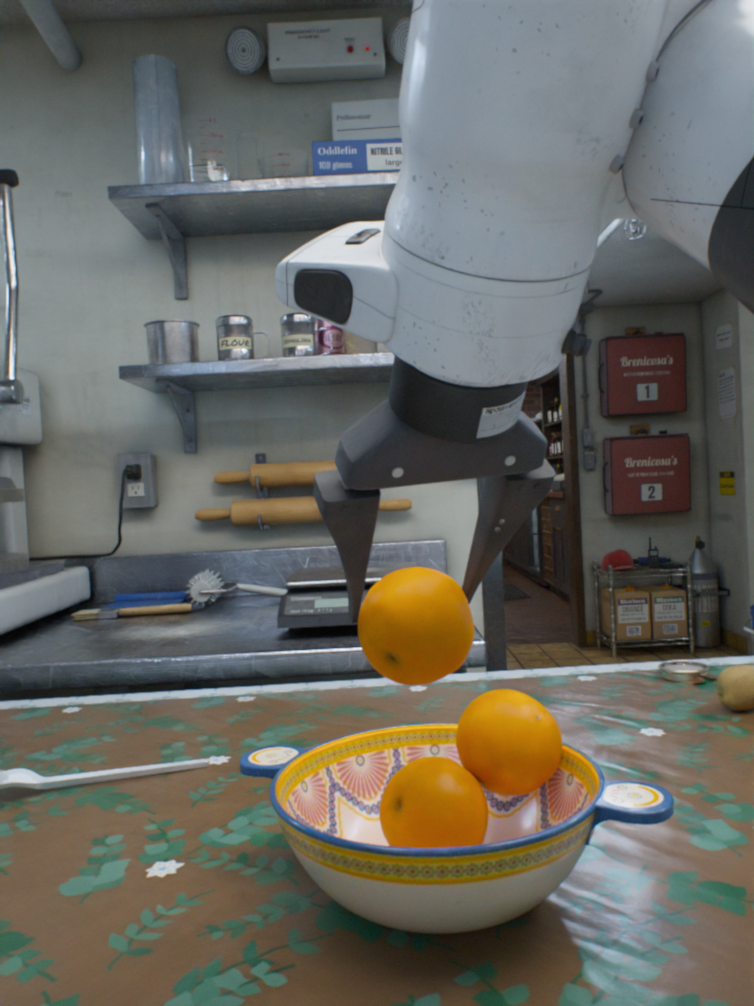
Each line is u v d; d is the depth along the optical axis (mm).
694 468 4847
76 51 1632
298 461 1692
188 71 1669
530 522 7409
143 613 1483
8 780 696
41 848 589
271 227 1639
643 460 4667
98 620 1452
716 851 531
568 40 242
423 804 480
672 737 760
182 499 1693
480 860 397
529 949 432
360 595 445
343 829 540
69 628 1379
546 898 483
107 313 1682
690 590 4514
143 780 719
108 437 1689
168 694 1025
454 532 1697
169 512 1694
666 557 4786
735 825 568
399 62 1620
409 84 276
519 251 287
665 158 280
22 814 655
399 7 1667
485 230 284
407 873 401
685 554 4861
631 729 790
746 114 248
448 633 443
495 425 355
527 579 8153
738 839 547
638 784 465
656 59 284
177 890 516
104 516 1694
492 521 434
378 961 429
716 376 4651
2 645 1249
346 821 547
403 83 283
